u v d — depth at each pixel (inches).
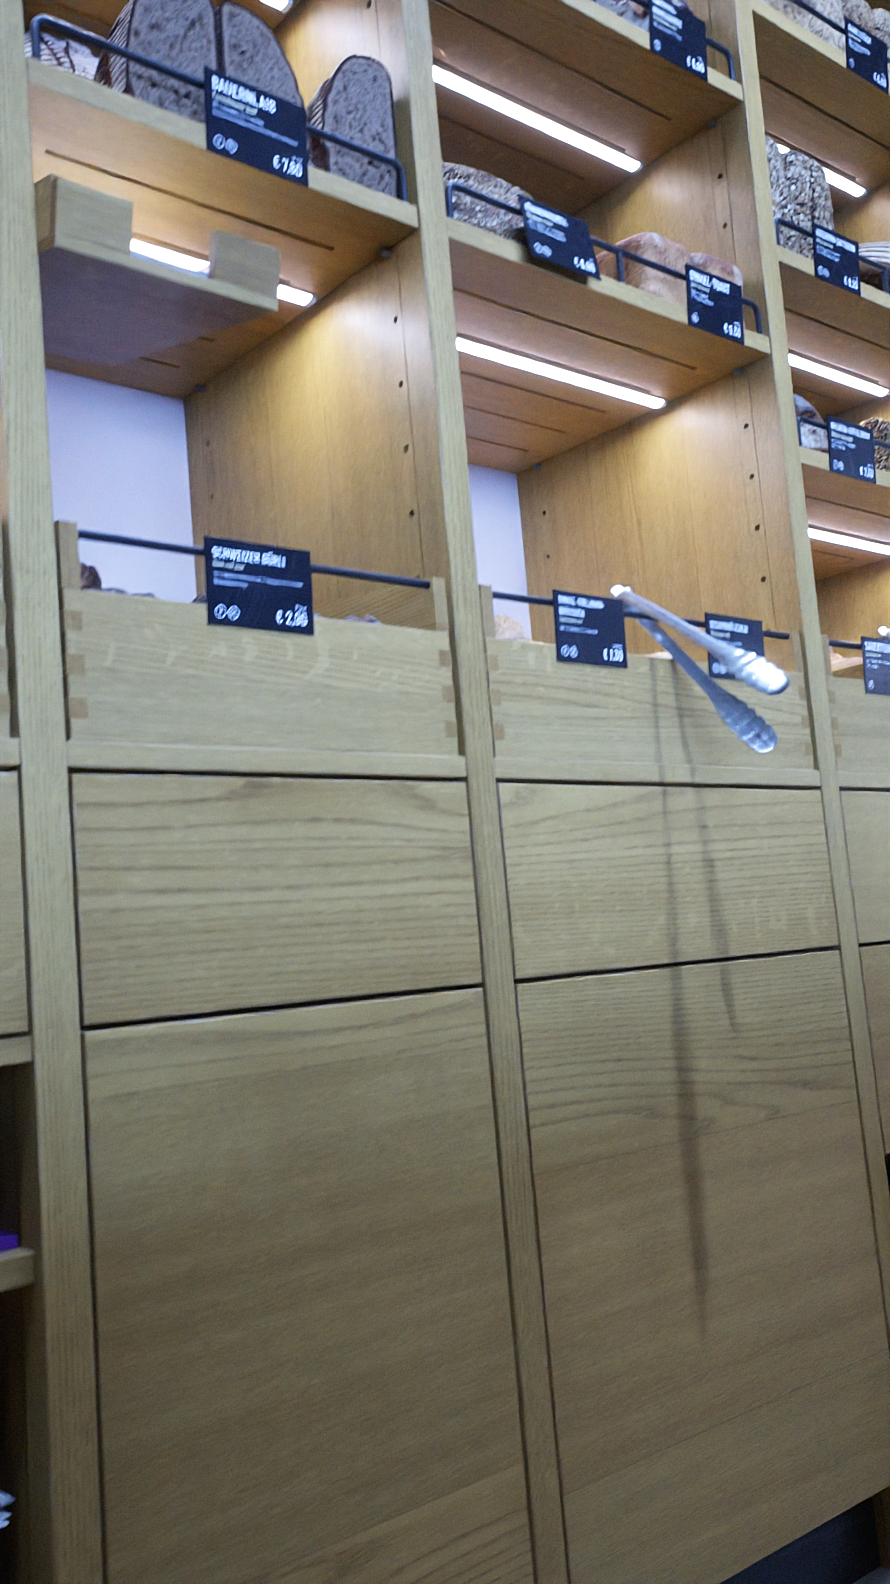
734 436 67.83
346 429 55.36
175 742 41.89
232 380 62.17
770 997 58.87
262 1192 41.43
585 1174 50.24
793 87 76.01
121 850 40.03
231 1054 41.42
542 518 78.19
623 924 53.53
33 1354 37.15
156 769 41.27
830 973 61.96
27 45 55.86
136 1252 38.57
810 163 73.31
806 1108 59.35
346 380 55.40
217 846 42.14
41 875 38.32
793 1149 58.35
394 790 47.02
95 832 39.58
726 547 68.10
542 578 78.12
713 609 68.66
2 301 40.16
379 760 46.82
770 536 66.08
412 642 48.73
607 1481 48.75
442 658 49.54
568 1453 47.77
